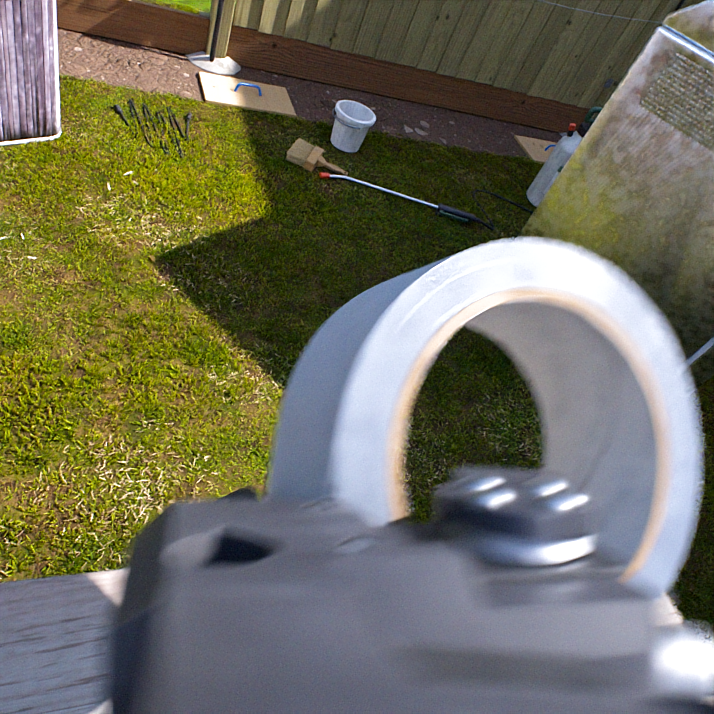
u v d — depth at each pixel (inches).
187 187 74.03
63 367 52.37
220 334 60.48
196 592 2.14
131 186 70.56
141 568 2.86
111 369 53.79
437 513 6.13
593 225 63.22
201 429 52.77
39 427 48.17
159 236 66.83
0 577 40.52
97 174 70.16
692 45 51.76
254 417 55.35
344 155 91.15
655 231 59.72
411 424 60.86
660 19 108.31
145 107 82.17
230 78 94.30
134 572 2.89
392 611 2.62
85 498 45.47
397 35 100.73
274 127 89.90
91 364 53.46
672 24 52.28
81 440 48.59
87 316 56.66
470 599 2.74
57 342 53.81
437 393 64.81
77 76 81.98
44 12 61.30
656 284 61.82
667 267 60.46
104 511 45.54
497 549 3.31
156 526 3.41
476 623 2.67
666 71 53.53
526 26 104.60
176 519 3.27
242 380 57.52
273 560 2.68
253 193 77.38
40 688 9.21
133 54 90.52
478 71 109.41
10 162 66.53
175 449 50.73
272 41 96.89
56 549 42.76
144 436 50.59
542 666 2.33
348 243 76.92
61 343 53.65
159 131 79.79
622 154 58.61
